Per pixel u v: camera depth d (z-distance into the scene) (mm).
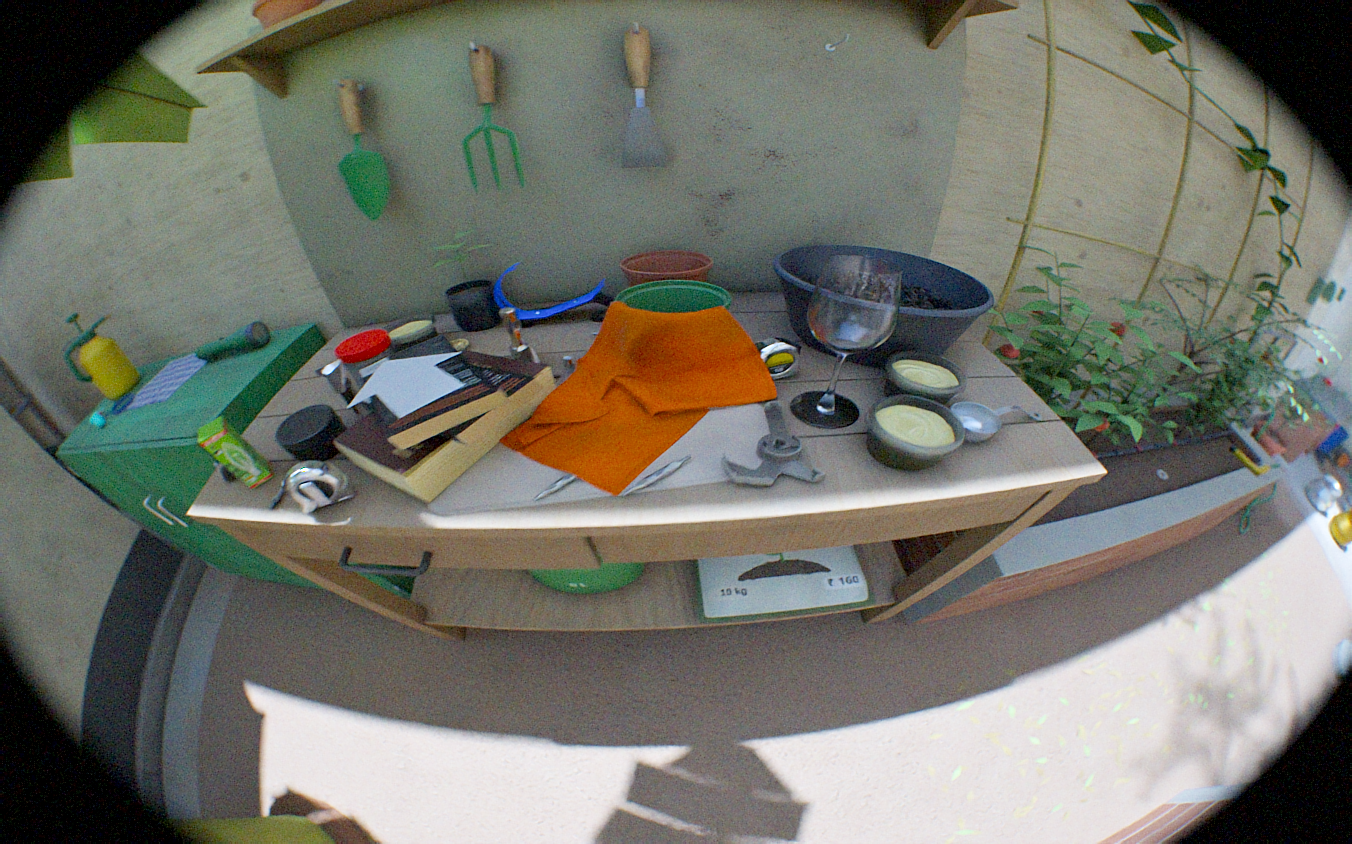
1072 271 732
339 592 605
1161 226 587
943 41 333
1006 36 307
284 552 448
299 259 616
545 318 658
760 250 686
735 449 441
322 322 746
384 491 401
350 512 377
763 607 810
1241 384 762
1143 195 531
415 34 296
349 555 417
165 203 406
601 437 438
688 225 641
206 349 600
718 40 371
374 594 666
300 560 505
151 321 620
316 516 370
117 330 599
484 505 388
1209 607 757
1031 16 247
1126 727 543
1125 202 559
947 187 600
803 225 646
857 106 460
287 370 644
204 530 676
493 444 445
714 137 514
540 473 420
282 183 455
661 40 369
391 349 509
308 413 436
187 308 628
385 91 372
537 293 727
